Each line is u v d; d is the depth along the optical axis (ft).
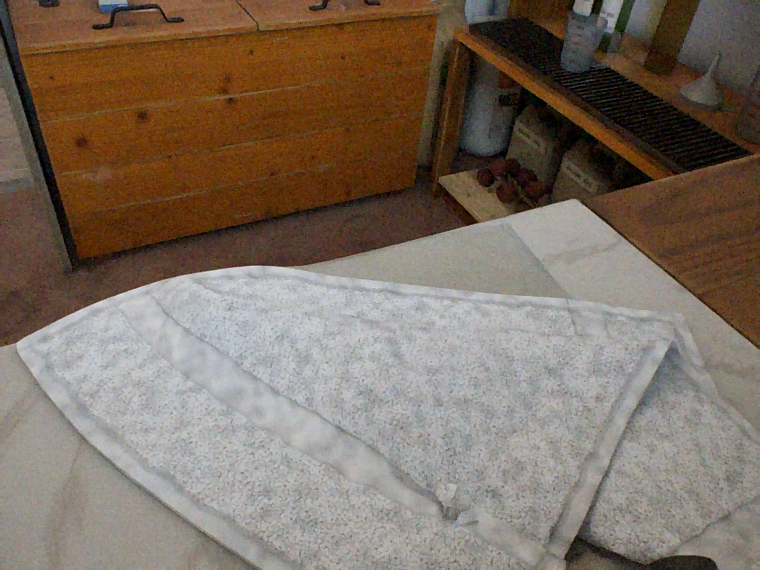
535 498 1.018
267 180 5.926
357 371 1.127
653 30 5.833
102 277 5.539
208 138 5.378
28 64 4.390
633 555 0.972
